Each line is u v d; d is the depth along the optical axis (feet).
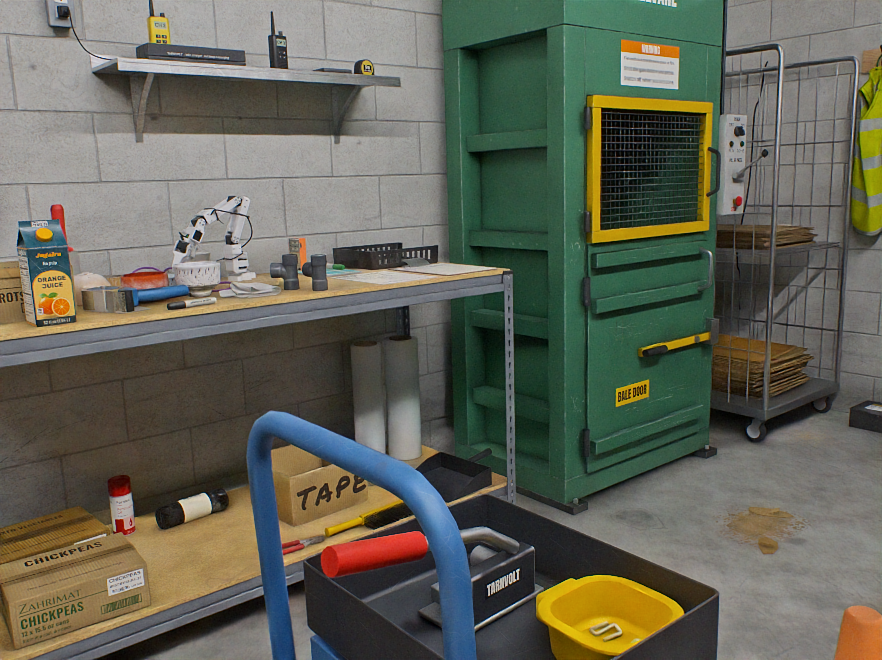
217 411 8.903
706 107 10.017
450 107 9.979
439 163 10.462
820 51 12.425
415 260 9.105
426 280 7.915
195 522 8.191
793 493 9.763
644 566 2.717
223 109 8.513
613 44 8.925
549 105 8.710
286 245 9.191
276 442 9.431
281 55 8.273
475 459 9.280
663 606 2.605
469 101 9.938
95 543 6.890
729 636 6.803
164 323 6.300
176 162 8.264
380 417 9.493
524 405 9.844
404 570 3.101
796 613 7.124
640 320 9.795
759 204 13.345
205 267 7.039
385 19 9.659
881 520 8.943
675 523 9.029
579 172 8.831
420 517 1.819
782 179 13.187
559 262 8.923
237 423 9.078
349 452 2.042
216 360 8.820
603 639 2.641
